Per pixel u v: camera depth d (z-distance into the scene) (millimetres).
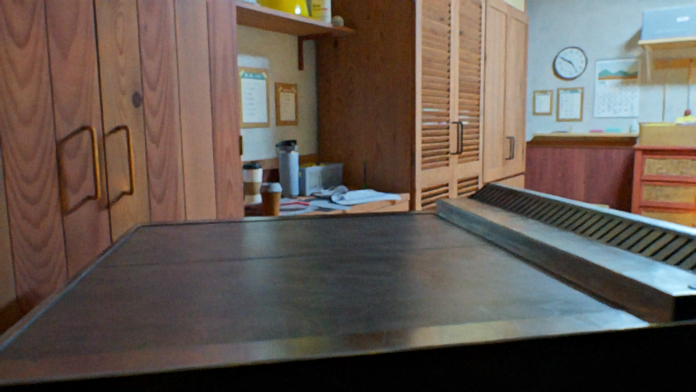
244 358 500
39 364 491
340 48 2572
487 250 918
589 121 4044
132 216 1331
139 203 1345
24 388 461
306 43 2605
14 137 1091
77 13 1182
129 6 1285
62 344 542
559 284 721
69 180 1193
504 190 1241
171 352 515
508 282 733
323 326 583
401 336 548
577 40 4022
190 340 549
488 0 3050
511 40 3432
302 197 2360
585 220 911
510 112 3530
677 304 578
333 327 580
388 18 2407
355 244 978
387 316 611
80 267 1227
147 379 479
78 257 1222
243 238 1043
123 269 826
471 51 2925
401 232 1080
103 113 1249
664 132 3378
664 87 3741
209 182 1530
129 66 1297
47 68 1136
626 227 822
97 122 1238
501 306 638
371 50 2477
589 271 722
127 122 1302
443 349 526
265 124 2396
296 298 678
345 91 2585
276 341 539
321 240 1016
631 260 720
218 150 1550
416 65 2372
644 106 3825
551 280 739
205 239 1038
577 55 4014
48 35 1133
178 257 898
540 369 549
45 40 1129
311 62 2647
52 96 1150
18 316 1122
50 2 1132
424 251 918
